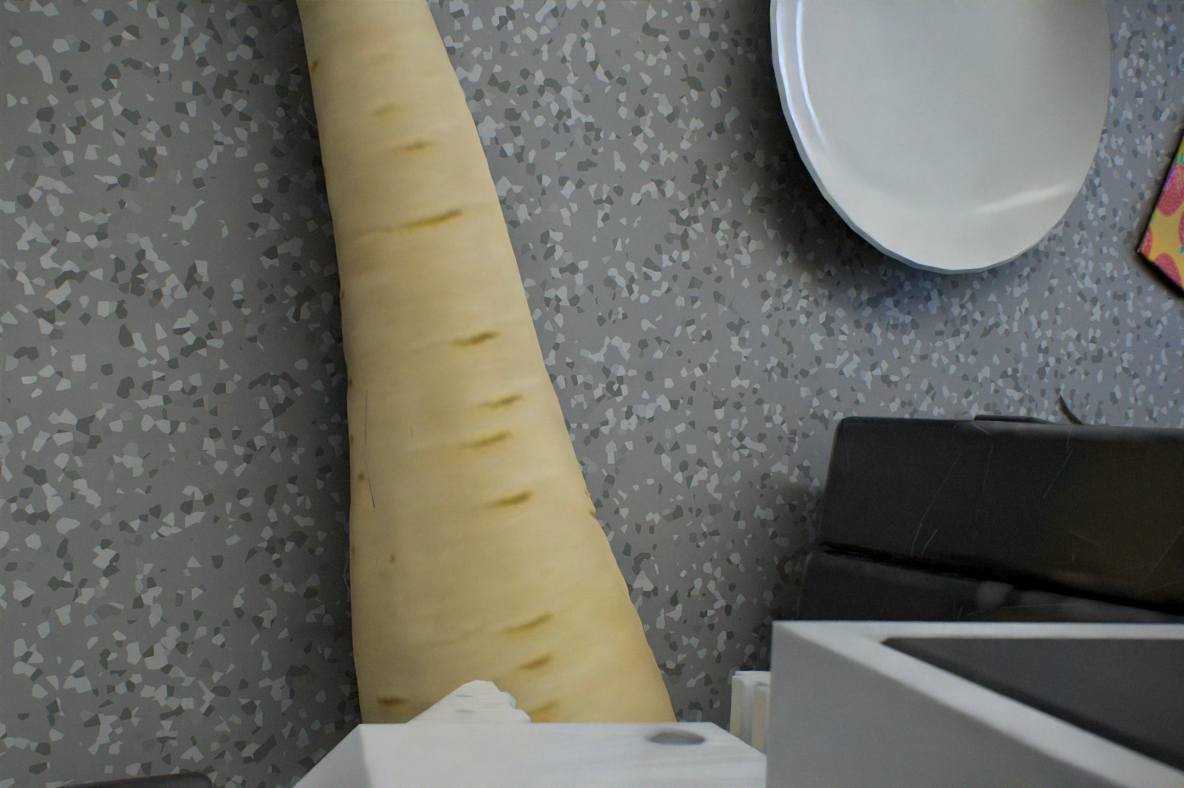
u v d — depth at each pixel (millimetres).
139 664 234
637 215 277
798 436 300
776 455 297
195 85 233
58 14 222
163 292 232
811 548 303
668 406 283
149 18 229
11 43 219
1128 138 346
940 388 319
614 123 273
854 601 267
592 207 272
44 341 223
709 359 287
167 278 232
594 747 86
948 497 250
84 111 224
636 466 280
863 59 298
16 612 224
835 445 283
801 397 300
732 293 289
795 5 287
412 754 83
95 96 225
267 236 240
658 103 278
